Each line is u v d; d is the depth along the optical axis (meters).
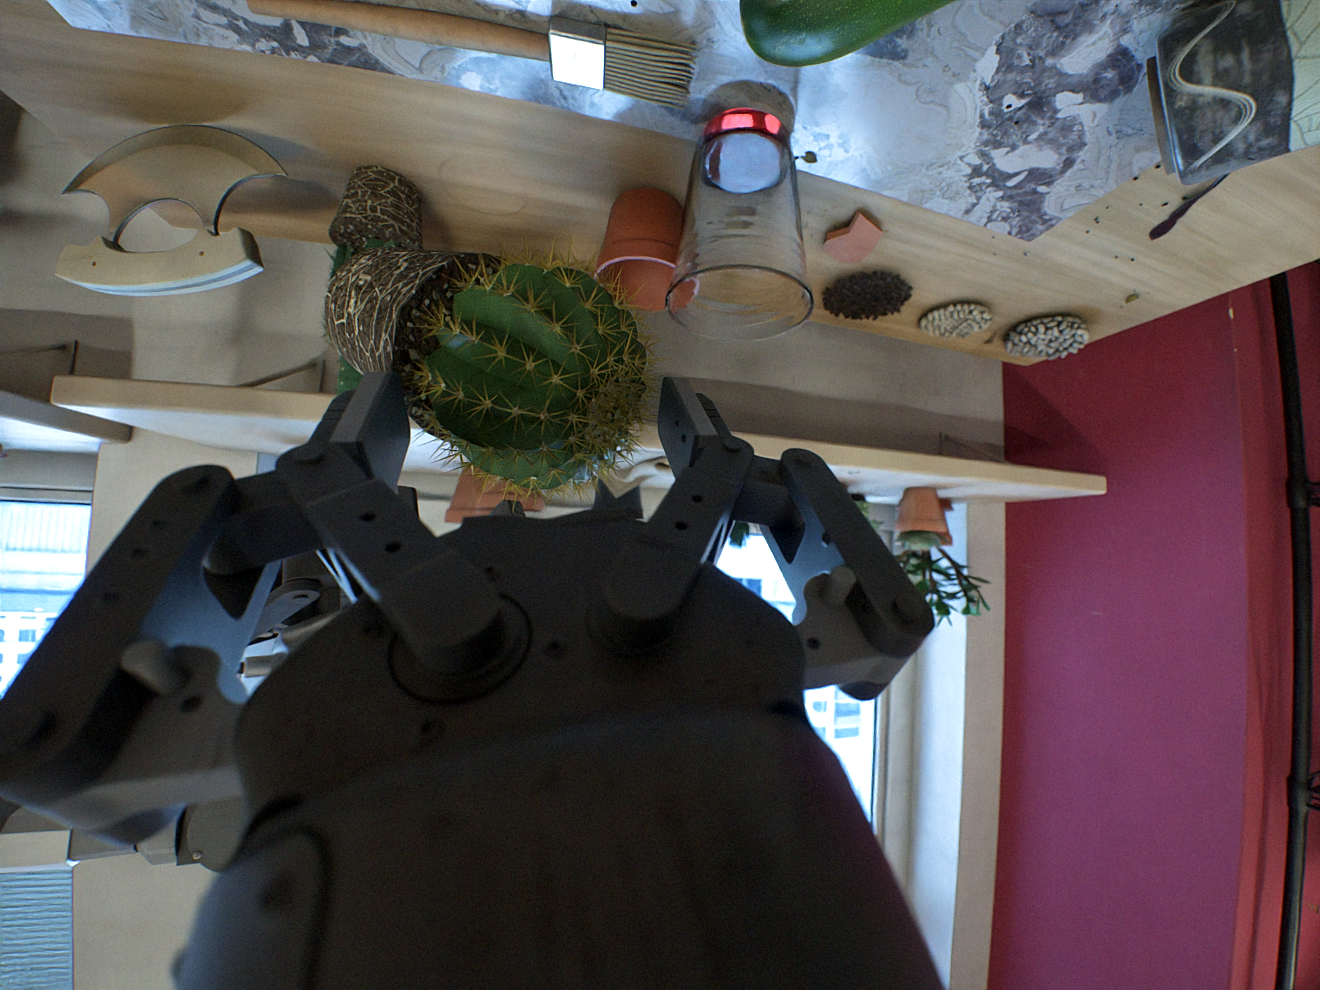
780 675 0.073
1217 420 0.615
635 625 0.068
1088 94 0.247
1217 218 0.332
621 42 0.232
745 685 0.071
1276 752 0.579
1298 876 0.525
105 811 0.053
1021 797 0.876
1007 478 0.650
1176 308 0.468
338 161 0.322
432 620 0.061
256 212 0.374
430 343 0.140
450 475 0.805
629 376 0.140
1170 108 0.193
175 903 0.553
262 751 0.053
